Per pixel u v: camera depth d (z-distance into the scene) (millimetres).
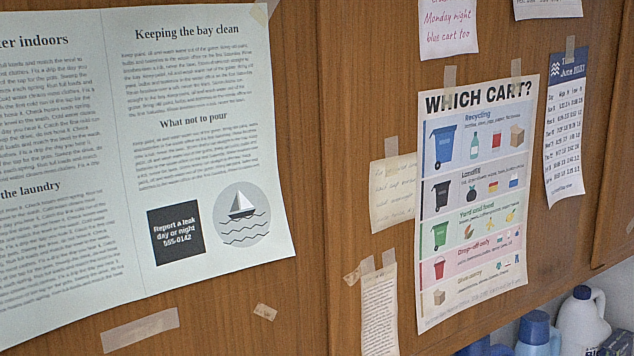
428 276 905
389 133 787
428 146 835
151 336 648
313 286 801
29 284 548
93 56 536
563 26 960
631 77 1134
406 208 843
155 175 602
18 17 494
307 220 766
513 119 938
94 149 559
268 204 688
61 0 512
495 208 969
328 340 837
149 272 617
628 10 1082
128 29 549
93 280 584
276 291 738
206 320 686
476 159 908
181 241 634
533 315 1730
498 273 1016
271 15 638
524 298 1108
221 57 613
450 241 919
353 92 732
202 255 650
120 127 567
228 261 669
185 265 641
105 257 588
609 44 1094
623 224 1268
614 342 1863
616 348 1838
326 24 692
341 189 767
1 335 534
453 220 911
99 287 589
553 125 1013
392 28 744
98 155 562
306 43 697
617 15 1086
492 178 944
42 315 557
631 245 1332
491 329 1096
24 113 515
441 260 917
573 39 985
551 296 1200
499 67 889
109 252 590
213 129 628
